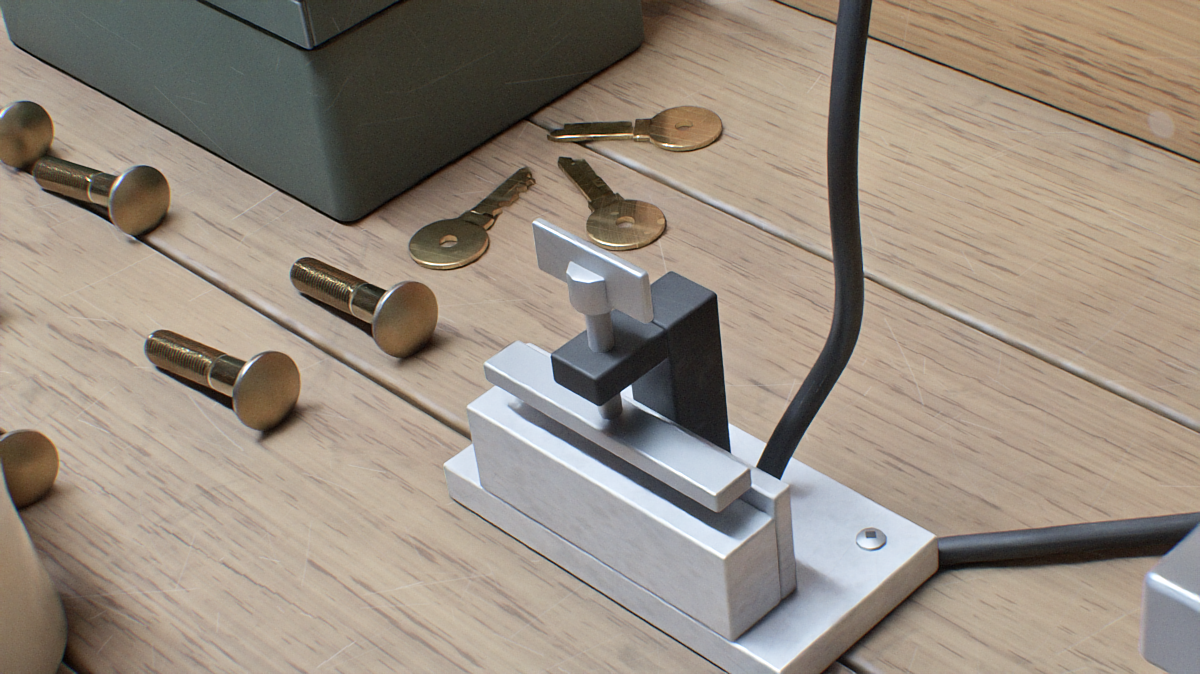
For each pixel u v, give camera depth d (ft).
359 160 2.267
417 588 1.864
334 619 1.844
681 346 1.731
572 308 2.153
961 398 1.991
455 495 1.937
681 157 2.345
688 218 2.254
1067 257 2.143
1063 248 2.155
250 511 1.962
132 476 2.016
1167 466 1.895
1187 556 0.818
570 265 1.657
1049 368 2.013
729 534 1.687
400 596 1.859
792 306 2.122
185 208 2.357
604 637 1.798
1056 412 1.964
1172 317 2.055
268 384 2.017
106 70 2.516
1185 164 2.247
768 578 1.723
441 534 1.915
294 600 1.867
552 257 1.676
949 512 1.876
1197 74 2.184
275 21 2.174
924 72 2.433
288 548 1.919
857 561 1.781
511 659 1.789
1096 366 2.009
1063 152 2.285
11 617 1.749
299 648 1.821
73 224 2.354
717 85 2.452
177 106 2.433
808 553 1.794
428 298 2.103
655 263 2.198
